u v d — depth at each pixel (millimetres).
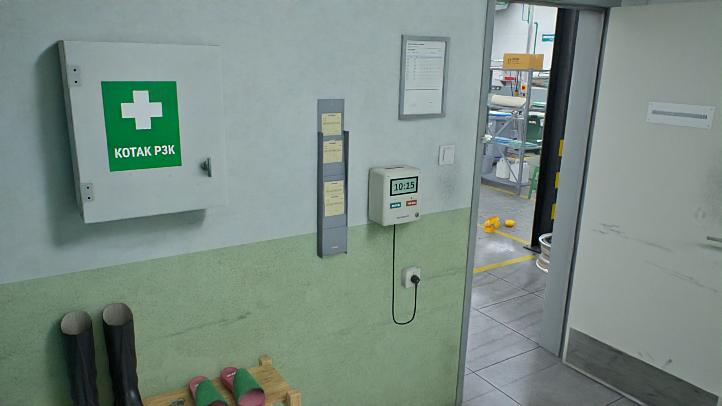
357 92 2100
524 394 2987
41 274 1656
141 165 1572
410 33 2167
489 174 8064
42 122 1563
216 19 1754
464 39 2322
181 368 1978
